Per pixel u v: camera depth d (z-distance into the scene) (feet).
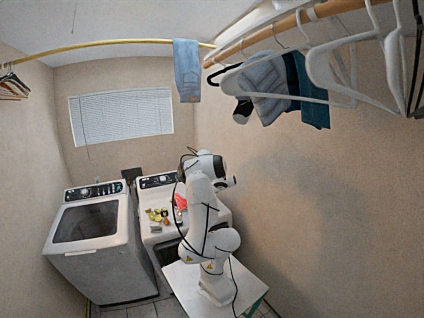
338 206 1.622
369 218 1.207
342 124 1.467
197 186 1.671
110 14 1.861
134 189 5.824
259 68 0.926
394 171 0.940
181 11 2.311
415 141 0.700
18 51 1.369
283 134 2.382
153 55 4.739
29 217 1.876
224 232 1.768
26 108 2.103
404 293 0.550
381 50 0.776
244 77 0.930
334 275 1.566
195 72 2.903
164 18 2.498
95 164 4.926
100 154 4.938
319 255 1.878
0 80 0.907
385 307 0.681
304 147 2.053
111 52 3.695
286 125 2.290
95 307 2.612
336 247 1.612
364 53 0.961
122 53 4.001
